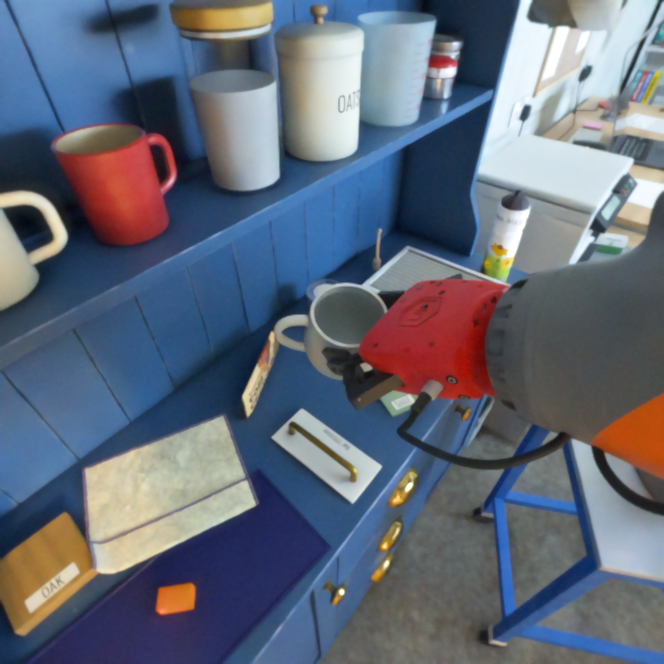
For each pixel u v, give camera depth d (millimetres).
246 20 384
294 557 557
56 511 605
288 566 549
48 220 355
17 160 424
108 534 580
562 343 204
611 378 182
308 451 665
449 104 745
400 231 1148
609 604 1223
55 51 408
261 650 488
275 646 618
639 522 696
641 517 702
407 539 1356
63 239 370
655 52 2971
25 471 595
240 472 644
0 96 392
